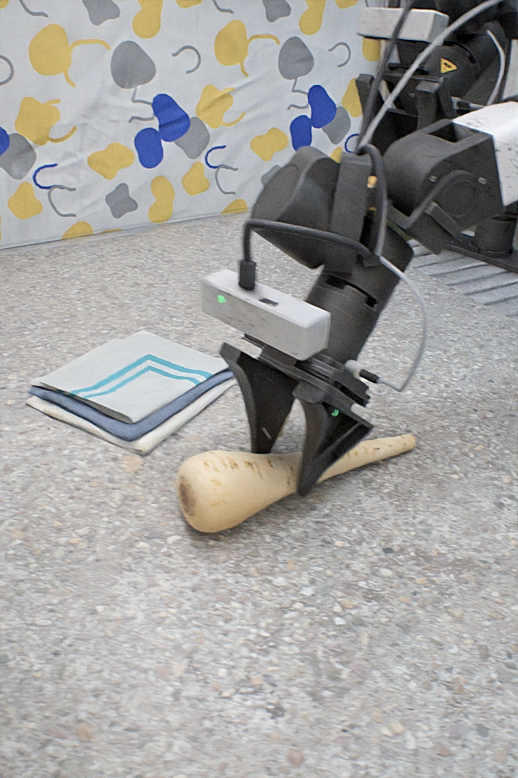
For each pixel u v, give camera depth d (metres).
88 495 0.508
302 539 0.468
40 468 0.537
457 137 0.443
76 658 0.380
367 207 0.409
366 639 0.393
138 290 0.863
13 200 0.990
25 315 0.796
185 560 0.450
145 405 0.580
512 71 0.842
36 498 0.504
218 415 0.606
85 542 0.464
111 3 0.912
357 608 0.414
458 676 0.370
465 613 0.410
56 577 0.435
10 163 0.960
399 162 0.430
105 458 0.549
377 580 0.434
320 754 0.331
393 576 0.437
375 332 0.757
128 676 0.371
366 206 0.409
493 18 0.581
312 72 1.116
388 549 0.459
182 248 1.008
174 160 1.081
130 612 0.410
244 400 0.480
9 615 0.407
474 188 0.403
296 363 0.413
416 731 0.342
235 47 1.031
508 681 0.367
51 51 0.908
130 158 1.044
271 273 0.917
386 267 0.435
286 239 0.411
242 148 1.129
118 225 1.093
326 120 1.178
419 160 0.411
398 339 0.742
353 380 0.442
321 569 0.443
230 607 0.415
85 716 0.348
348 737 0.339
